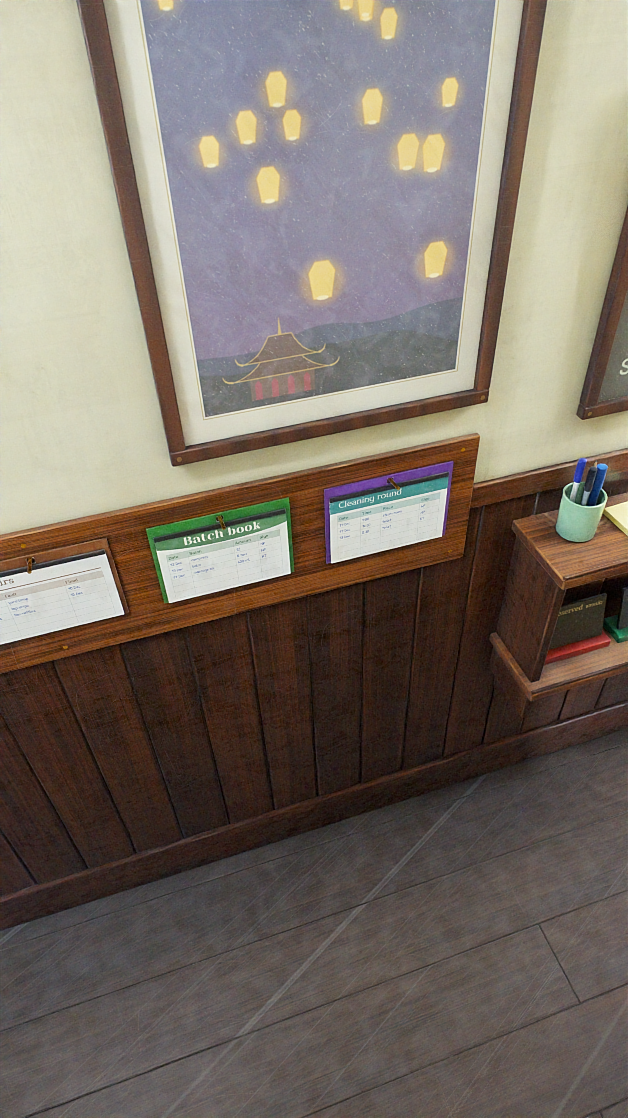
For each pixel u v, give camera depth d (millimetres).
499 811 1878
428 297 975
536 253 995
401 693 1591
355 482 1142
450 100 822
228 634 1293
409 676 1562
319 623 1351
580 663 1480
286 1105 1431
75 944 1669
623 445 1302
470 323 1023
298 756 1625
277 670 1402
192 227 824
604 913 1680
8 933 1692
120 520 1051
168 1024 1542
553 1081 1445
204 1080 1466
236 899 1733
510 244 952
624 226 1003
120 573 1115
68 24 682
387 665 1506
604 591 1580
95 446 976
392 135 827
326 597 1310
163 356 902
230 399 982
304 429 1039
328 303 936
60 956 1650
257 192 821
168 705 1368
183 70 725
